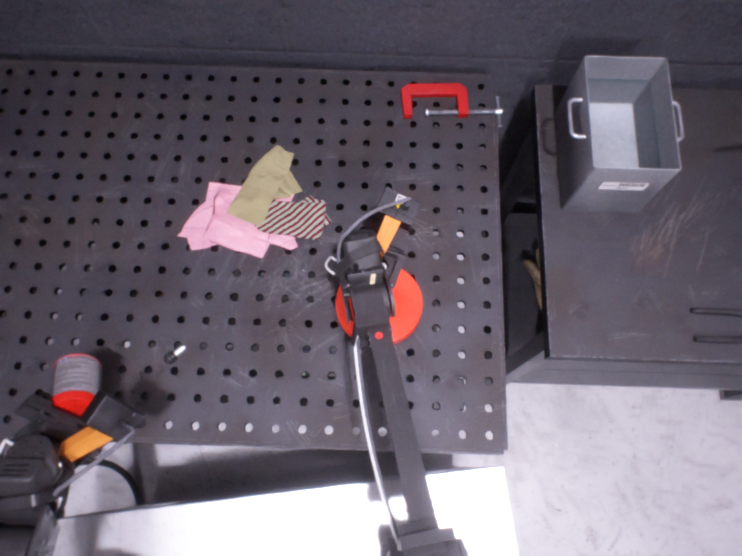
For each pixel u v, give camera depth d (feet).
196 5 4.203
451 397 3.890
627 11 4.128
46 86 4.543
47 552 2.640
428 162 4.377
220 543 4.079
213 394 3.887
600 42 4.431
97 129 4.440
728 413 6.770
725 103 4.610
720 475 6.577
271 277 4.117
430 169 4.361
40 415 2.910
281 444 3.800
